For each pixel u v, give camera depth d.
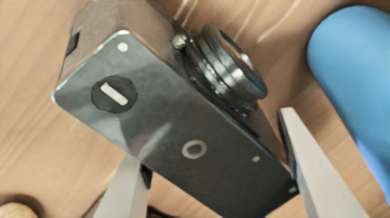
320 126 0.244
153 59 0.123
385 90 0.143
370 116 0.149
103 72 0.123
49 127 0.218
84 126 0.221
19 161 0.228
